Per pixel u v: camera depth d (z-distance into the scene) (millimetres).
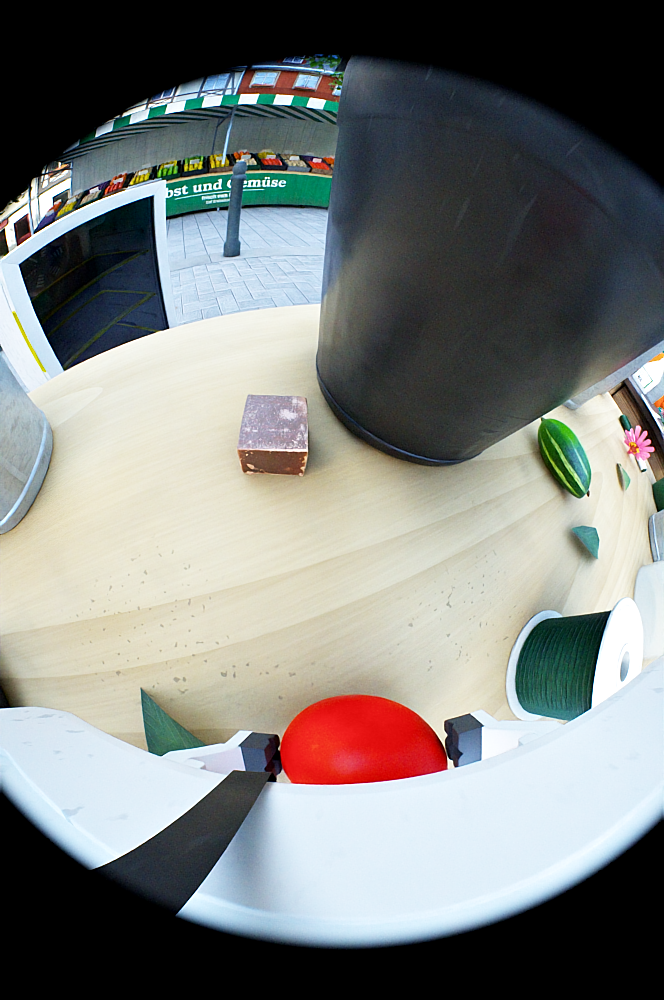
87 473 109
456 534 151
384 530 141
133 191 189
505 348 67
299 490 138
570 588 161
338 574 127
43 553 86
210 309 1213
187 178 1458
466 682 119
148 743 63
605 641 76
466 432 115
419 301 67
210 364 155
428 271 57
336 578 126
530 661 118
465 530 154
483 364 76
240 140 1646
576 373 66
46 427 97
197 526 118
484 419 103
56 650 71
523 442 204
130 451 121
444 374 87
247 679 99
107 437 120
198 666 95
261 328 179
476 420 105
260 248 1702
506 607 142
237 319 178
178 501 120
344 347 108
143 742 70
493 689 120
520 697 116
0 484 62
